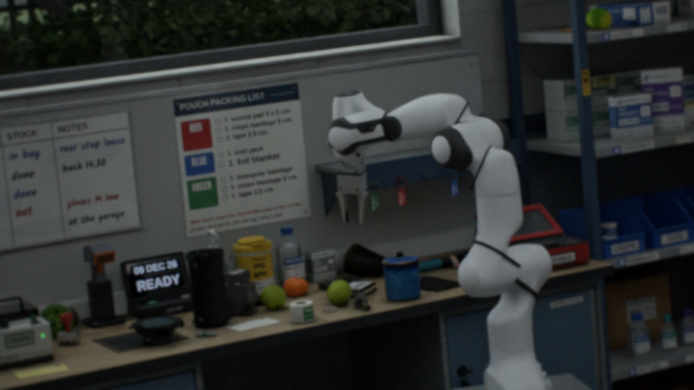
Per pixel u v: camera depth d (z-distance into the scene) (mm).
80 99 4982
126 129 5004
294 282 5029
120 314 5010
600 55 5782
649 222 5454
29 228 4898
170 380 4532
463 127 4407
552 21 5686
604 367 5158
